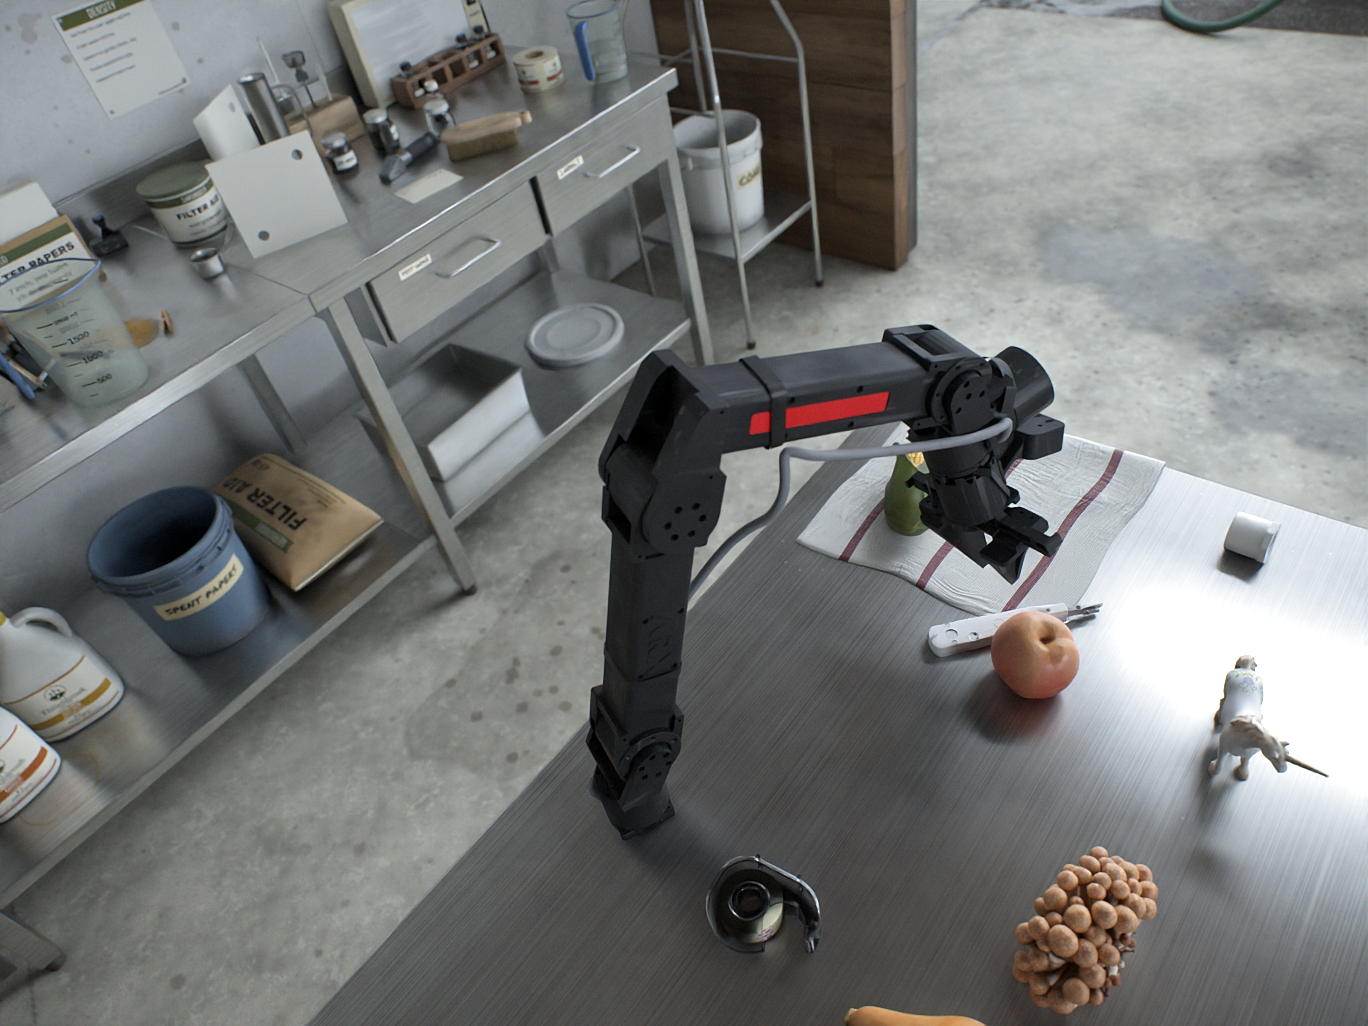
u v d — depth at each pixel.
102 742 1.898
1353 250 2.814
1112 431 2.424
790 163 3.085
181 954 1.791
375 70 2.263
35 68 1.860
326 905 1.819
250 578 2.039
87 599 2.205
